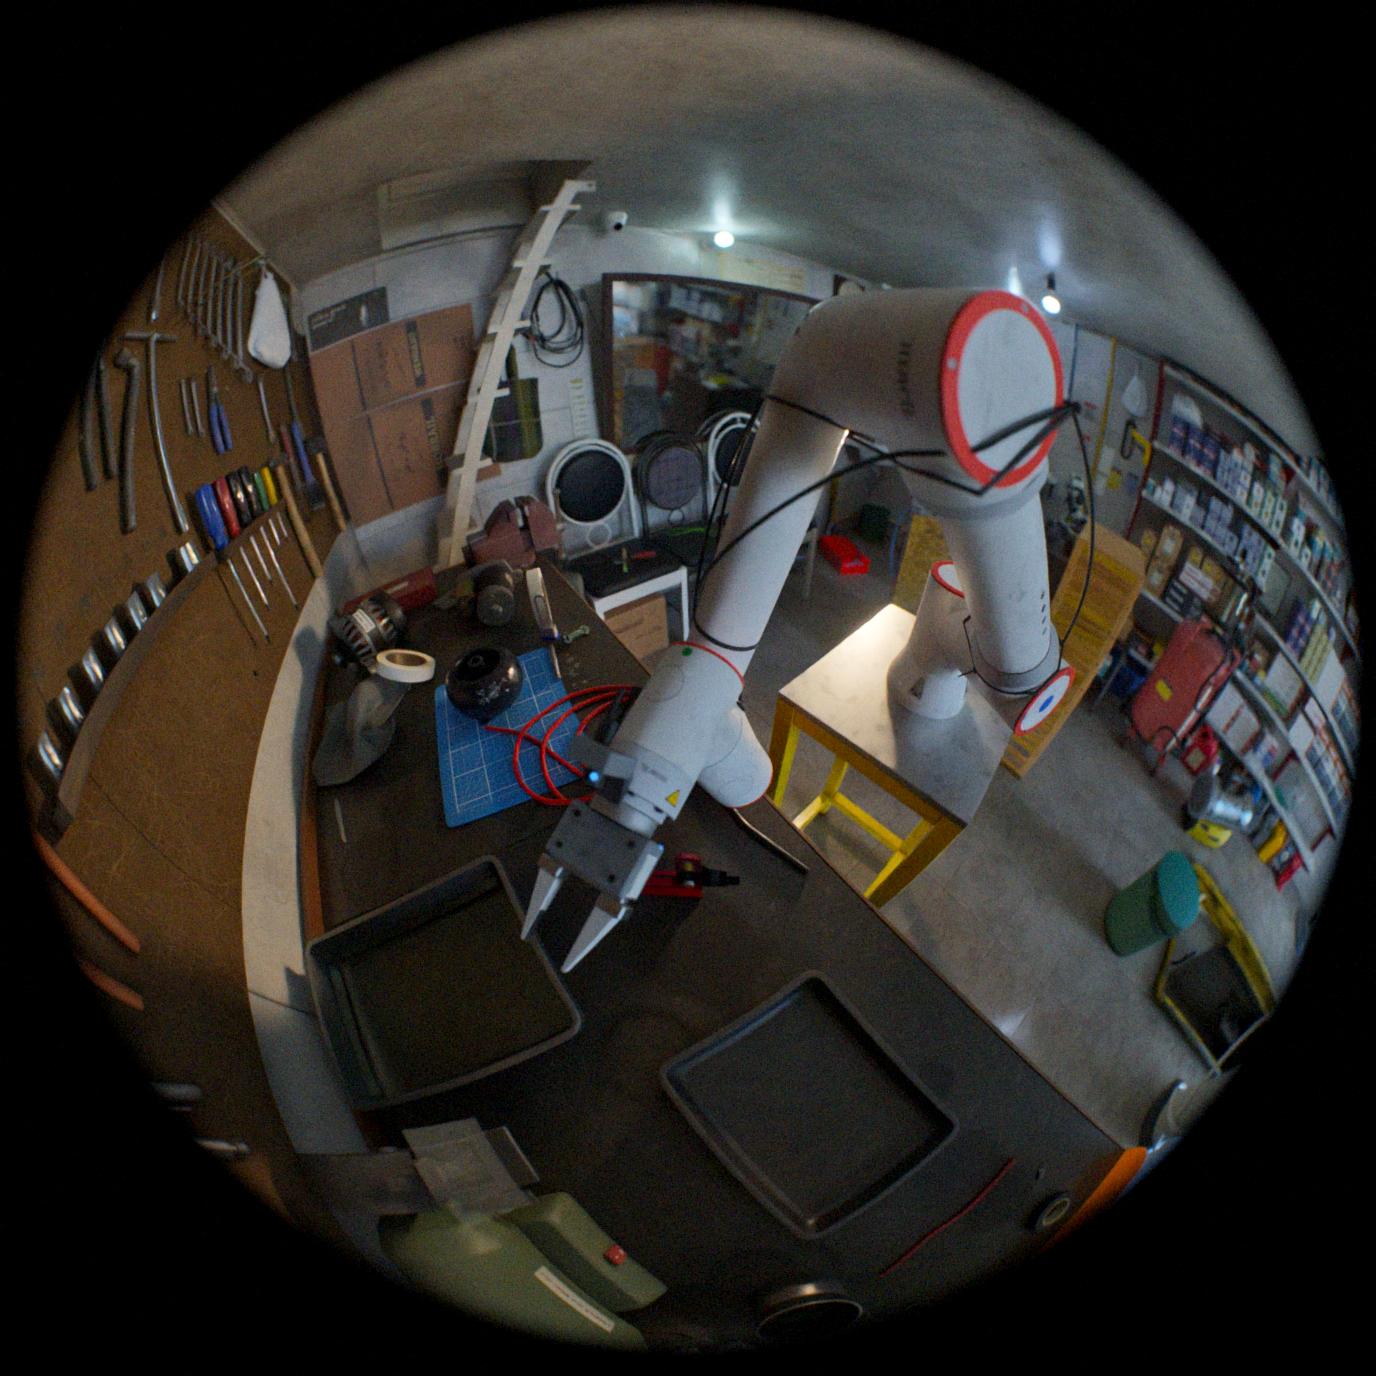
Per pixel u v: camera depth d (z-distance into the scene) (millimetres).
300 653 611
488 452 1390
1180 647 1004
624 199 810
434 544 1563
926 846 530
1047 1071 520
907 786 516
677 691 336
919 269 1290
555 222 700
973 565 273
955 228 670
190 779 188
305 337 658
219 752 253
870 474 2968
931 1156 140
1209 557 874
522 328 957
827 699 634
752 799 437
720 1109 230
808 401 267
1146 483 1175
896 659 639
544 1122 214
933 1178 127
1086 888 956
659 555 1792
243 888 230
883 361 163
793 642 2101
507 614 777
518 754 542
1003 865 1123
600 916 280
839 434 302
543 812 478
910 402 163
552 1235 93
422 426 1241
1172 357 526
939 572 515
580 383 1513
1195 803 882
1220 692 809
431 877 403
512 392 1324
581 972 337
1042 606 287
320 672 660
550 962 318
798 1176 166
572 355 1412
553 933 367
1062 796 1275
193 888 137
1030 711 392
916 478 224
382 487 1278
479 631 776
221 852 199
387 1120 169
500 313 1068
